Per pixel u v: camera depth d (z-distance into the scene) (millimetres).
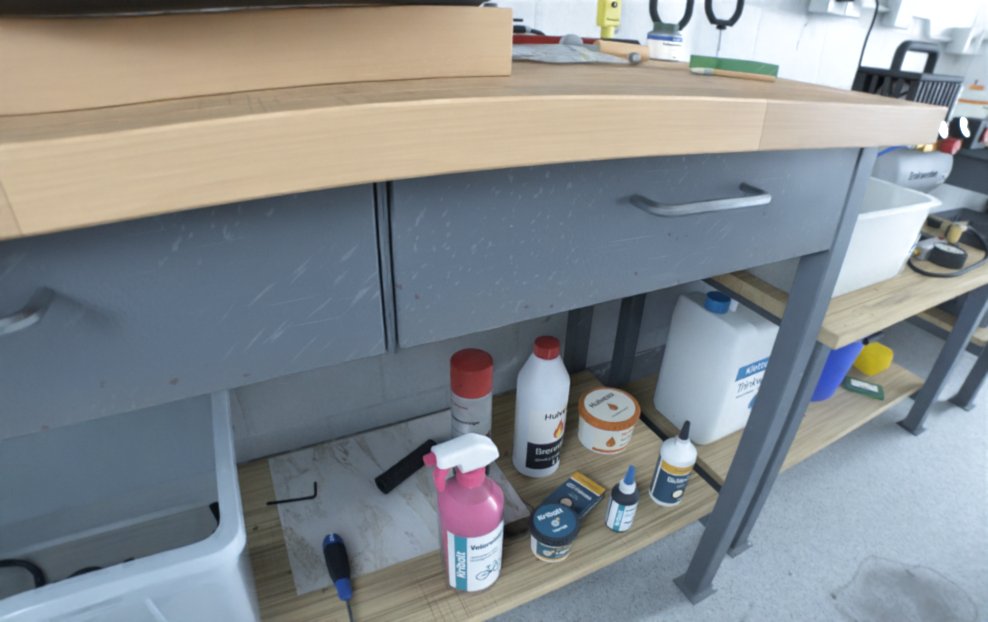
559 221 382
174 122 219
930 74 926
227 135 226
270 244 298
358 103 252
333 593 704
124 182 214
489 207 351
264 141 235
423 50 348
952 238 964
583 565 759
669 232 438
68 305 259
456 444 606
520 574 745
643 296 1182
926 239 993
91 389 284
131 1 229
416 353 1099
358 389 1076
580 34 927
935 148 979
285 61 313
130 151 210
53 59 256
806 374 796
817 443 1098
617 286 439
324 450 951
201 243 279
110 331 276
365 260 330
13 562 683
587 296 429
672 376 1120
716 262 484
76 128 218
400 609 689
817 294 608
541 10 874
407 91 294
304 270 315
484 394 804
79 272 254
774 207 488
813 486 1166
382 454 950
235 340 314
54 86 262
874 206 913
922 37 1388
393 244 335
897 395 1247
